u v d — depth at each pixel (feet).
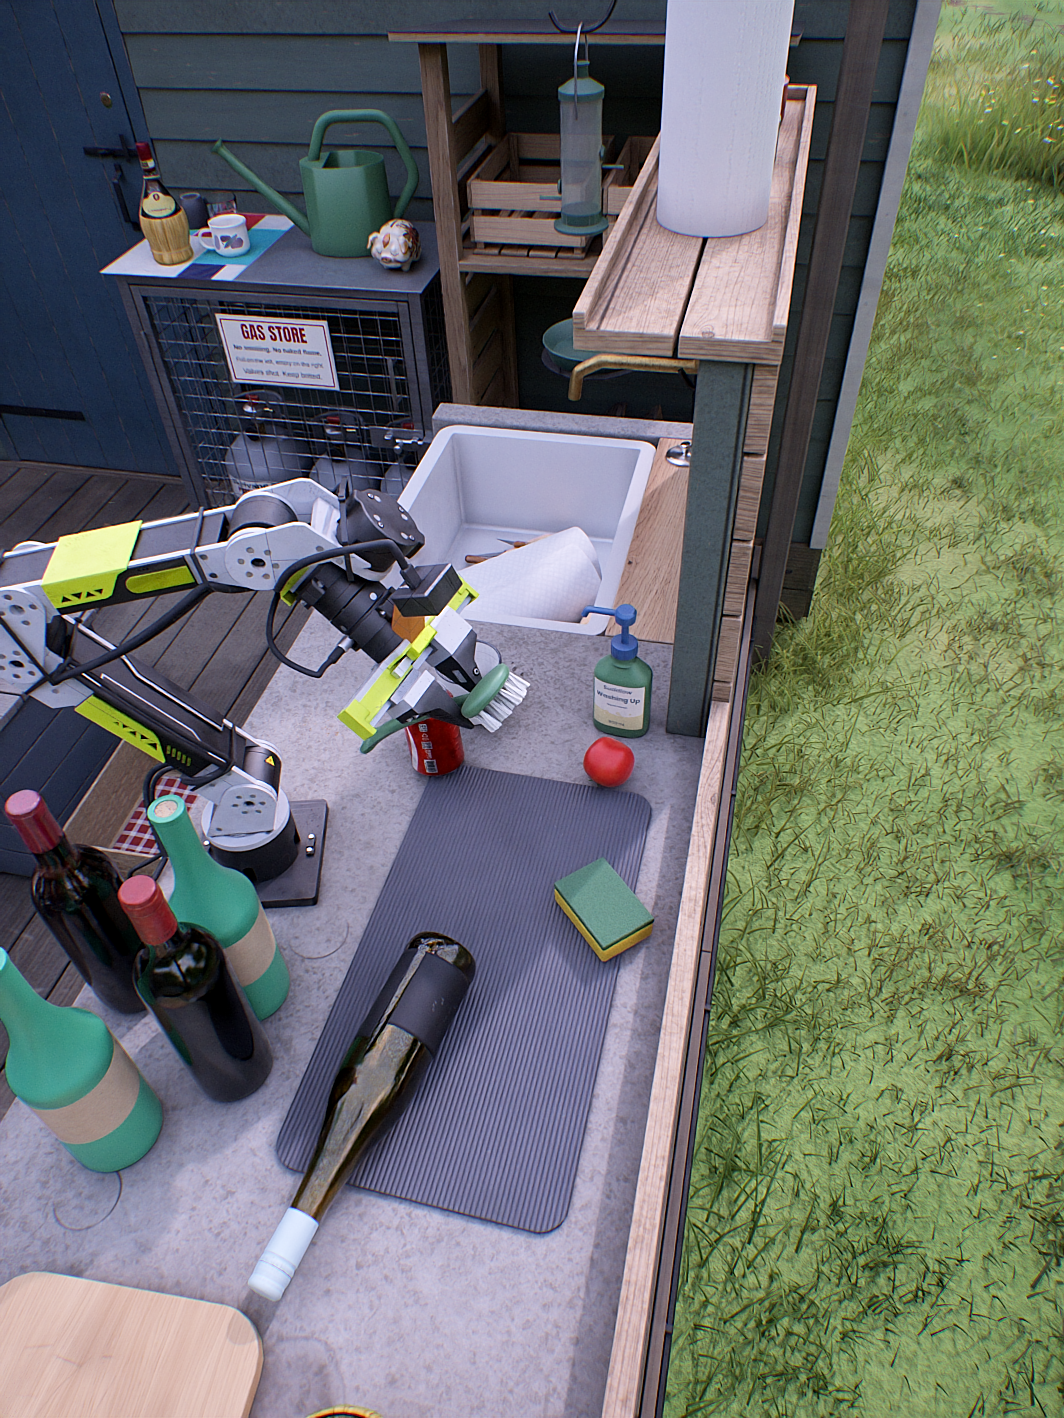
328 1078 3.090
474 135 7.401
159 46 8.120
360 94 8.023
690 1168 6.046
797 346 7.744
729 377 2.971
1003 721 9.604
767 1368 5.877
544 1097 3.022
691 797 3.861
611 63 7.453
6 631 2.738
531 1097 3.023
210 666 8.981
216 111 8.372
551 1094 3.027
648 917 3.339
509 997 3.264
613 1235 2.753
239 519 2.660
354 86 7.972
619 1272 2.686
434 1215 2.807
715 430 3.103
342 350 9.675
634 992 3.277
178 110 8.439
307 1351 2.582
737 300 3.045
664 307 3.029
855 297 8.216
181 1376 2.497
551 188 6.802
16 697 6.599
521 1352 2.562
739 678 8.625
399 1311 2.640
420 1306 2.646
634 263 3.285
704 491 3.265
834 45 7.062
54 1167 2.942
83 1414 2.448
